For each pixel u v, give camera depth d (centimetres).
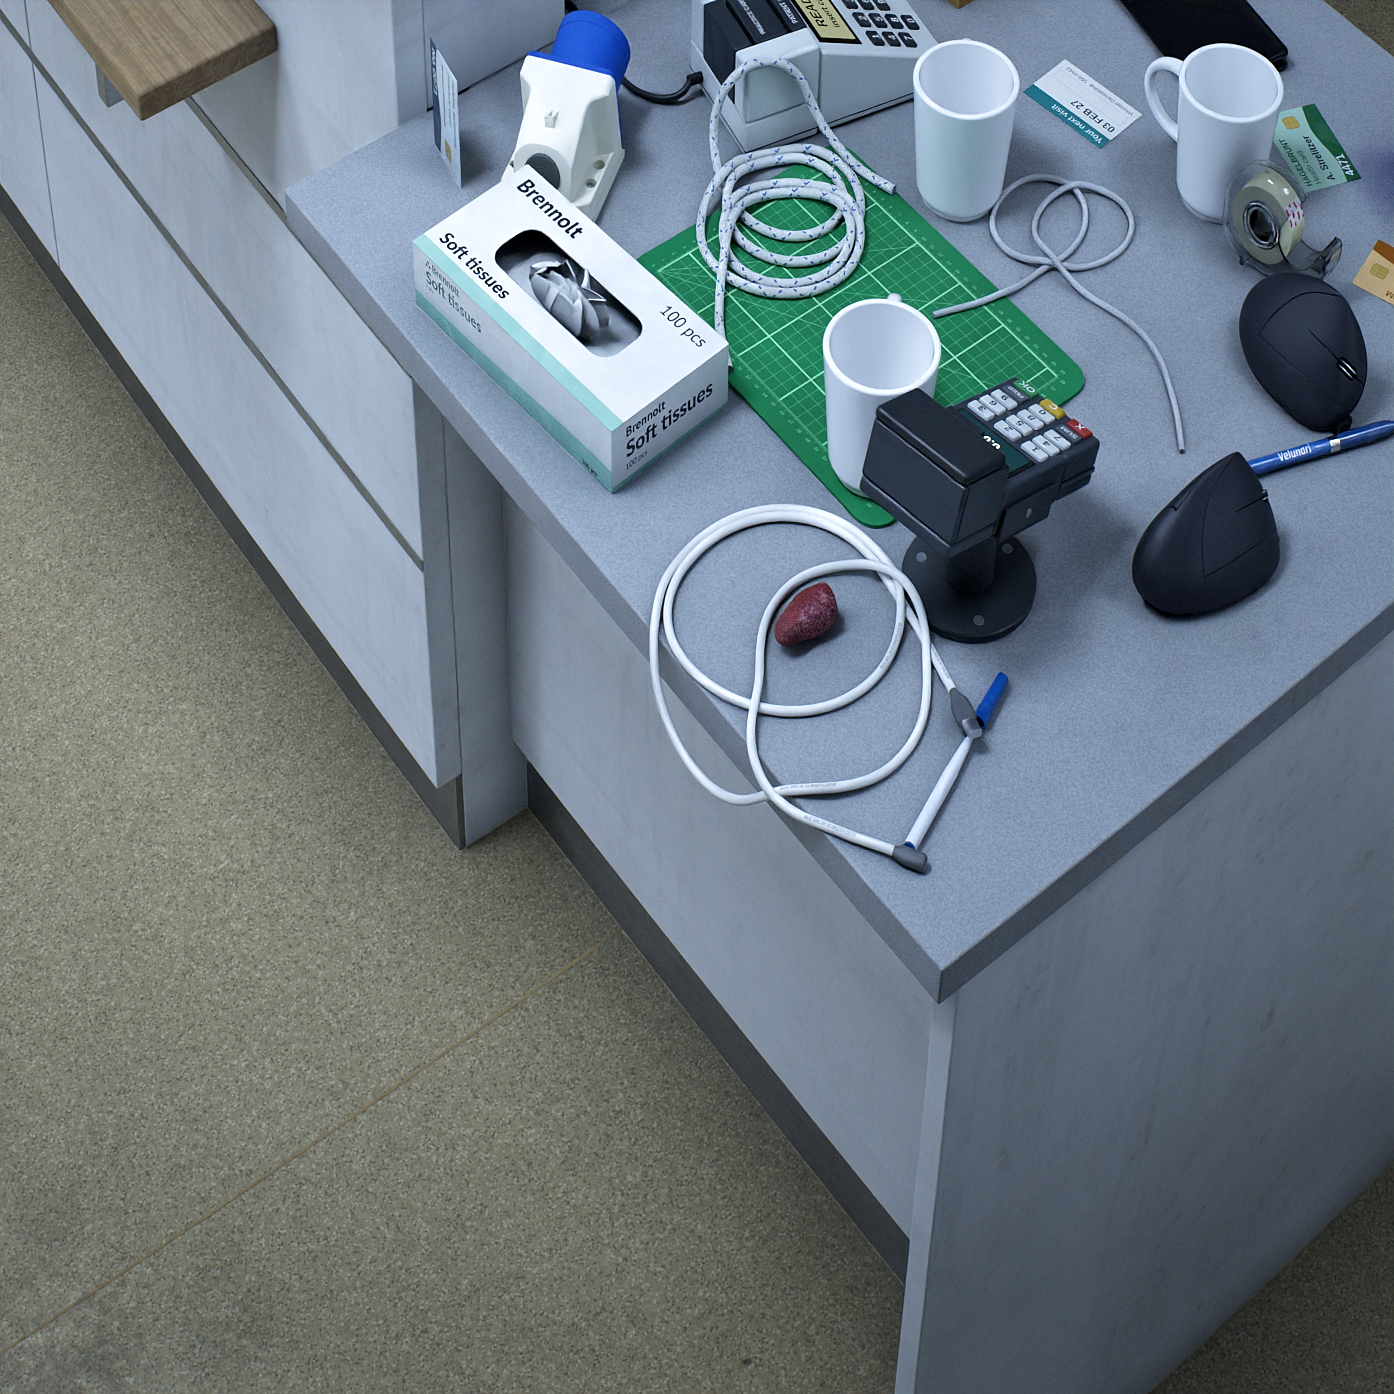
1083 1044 192.3
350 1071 257.2
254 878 272.3
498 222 212.6
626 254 210.2
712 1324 239.5
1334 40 236.9
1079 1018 190.0
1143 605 193.7
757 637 191.1
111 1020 260.4
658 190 223.2
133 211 290.1
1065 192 223.3
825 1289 241.9
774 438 204.7
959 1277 196.4
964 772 183.8
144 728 285.0
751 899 239.4
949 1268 194.6
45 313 327.1
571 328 206.5
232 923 268.6
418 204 221.9
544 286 207.6
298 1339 237.7
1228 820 191.8
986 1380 208.6
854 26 228.6
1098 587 194.8
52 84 299.6
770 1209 247.6
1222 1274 232.5
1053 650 190.9
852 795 182.5
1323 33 237.5
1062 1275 208.9
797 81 222.6
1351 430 203.6
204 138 266.1
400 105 227.6
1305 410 204.6
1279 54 233.0
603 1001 263.1
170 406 299.6
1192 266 217.4
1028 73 233.5
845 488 200.9
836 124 228.2
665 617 192.2
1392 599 193.8
